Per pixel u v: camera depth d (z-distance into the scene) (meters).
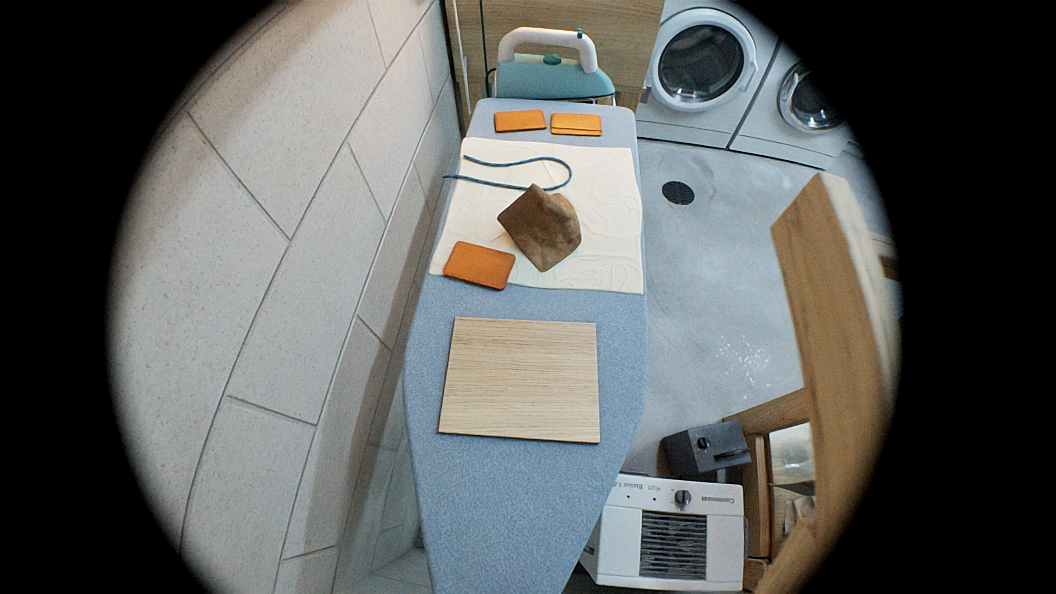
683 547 0.707
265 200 0.372
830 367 0.111
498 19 0.788
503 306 0.532
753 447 1.062
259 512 0.405
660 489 0.759
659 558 0.730
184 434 0.295
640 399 0.464
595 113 0.724
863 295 0.099
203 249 0.301
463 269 0.554
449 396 0.470
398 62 0.629
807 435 1.035
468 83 0.959
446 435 0.454
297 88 0.385
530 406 0.460
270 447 0.424
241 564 0.367
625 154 0.664
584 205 0.608
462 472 0.434
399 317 0.816
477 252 0.567
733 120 1.723
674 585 0.673
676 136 1.892
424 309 0.535
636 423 0.453
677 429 1.278
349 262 0.574
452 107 1.007
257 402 0.396
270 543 0.425
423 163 0.845
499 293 0.542
